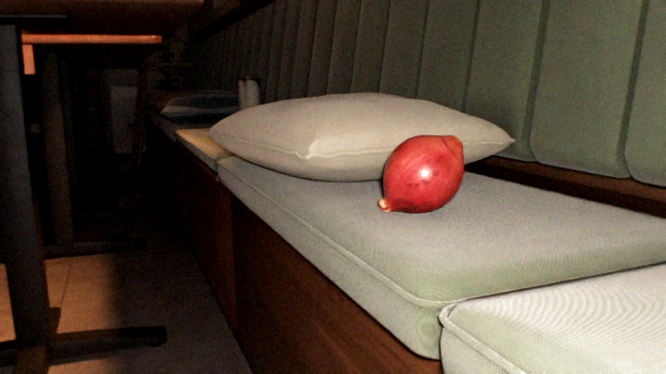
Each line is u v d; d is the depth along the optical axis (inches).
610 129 22.99
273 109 29.41
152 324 52.78
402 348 16.51
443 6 34.96
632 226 18.78
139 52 80.21
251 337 37.50
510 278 14.32
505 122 29.10
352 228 18.71
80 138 114.07
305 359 26.01
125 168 155.90
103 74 180.78
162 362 45.39
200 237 58.58
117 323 52.97
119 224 91.76
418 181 19.15
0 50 39.36
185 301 58.52
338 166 23.99
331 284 21.87
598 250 16.17
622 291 12.72
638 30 22.12
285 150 24.71
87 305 57.37
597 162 23.67
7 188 41.10
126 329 48.12
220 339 49.63
